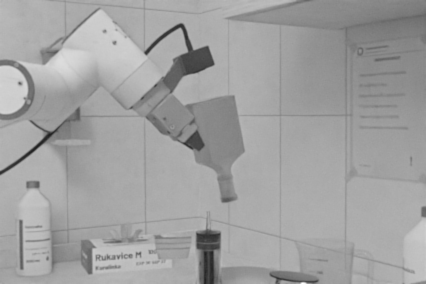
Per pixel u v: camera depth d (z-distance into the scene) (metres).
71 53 0.924
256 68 1.812
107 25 0.924
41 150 1.815
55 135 1.827
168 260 1.761
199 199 2.093
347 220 1.516
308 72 1.624
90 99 1.888
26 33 1.783
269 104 1.764
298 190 1.667
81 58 0.919
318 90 1.593
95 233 1.907
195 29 2.069
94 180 1.901
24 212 1.657
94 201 1.903
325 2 1.151
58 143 1.701
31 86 0.819
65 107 0.932
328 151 1.567
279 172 1.733
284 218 1.719
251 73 1.833
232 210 1.930
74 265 1.795
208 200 2.046
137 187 1.976
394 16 1.313
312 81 1.611
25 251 1.660
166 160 2.027
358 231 1.486
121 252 1.716
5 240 1.768
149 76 0.935
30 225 1.659
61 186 1.849
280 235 1.735
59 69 0.926
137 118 1.970
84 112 1.879
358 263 1.488
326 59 1.566
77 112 1.797
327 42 1.562
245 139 1.865
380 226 1.428
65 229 1.858
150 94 0.941
